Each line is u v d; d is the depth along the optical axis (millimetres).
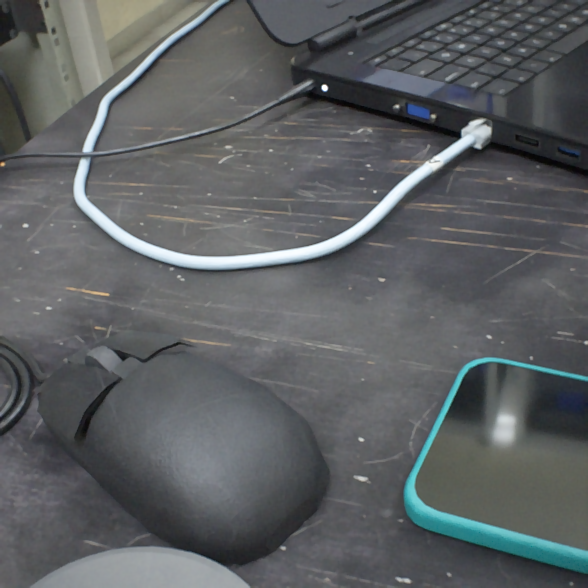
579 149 384
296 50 582
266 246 377
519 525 228
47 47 893
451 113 430
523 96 427
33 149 502
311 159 441
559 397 266
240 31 634
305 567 236
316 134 465
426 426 276
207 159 457
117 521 258
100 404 279
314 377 303
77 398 266
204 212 409
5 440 294
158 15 3127
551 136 392
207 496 231
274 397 263
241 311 340
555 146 394
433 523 236
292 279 354
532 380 275
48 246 403
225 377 259
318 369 306
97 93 565
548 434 254
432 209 386
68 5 851
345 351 312
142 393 255
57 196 445
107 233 405
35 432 296
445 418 266
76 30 868
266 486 236
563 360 293
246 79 548
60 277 379
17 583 242
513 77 451
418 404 285
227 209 409
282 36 501
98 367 282
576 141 383
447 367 298
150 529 247
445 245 361
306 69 493
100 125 507
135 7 2982
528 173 403
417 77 463
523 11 544
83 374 275
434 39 513
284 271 360
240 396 251
